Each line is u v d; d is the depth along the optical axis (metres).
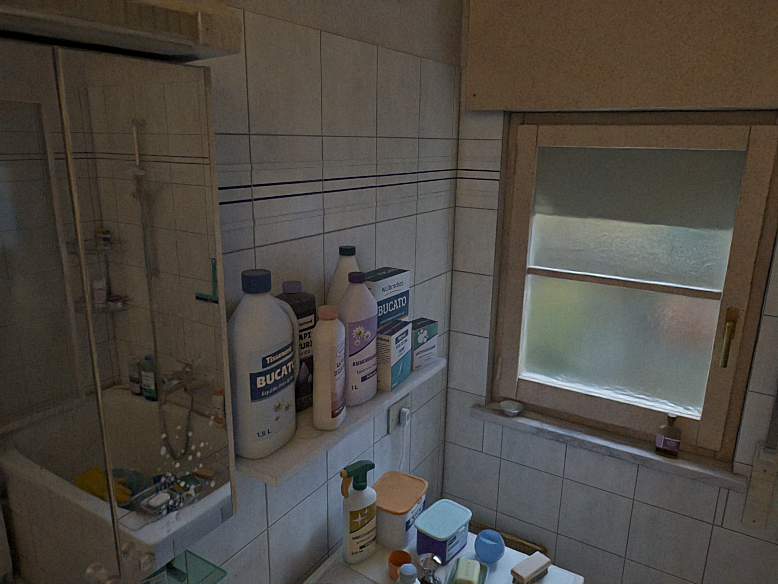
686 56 1.298
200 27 0.630
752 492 1.483
